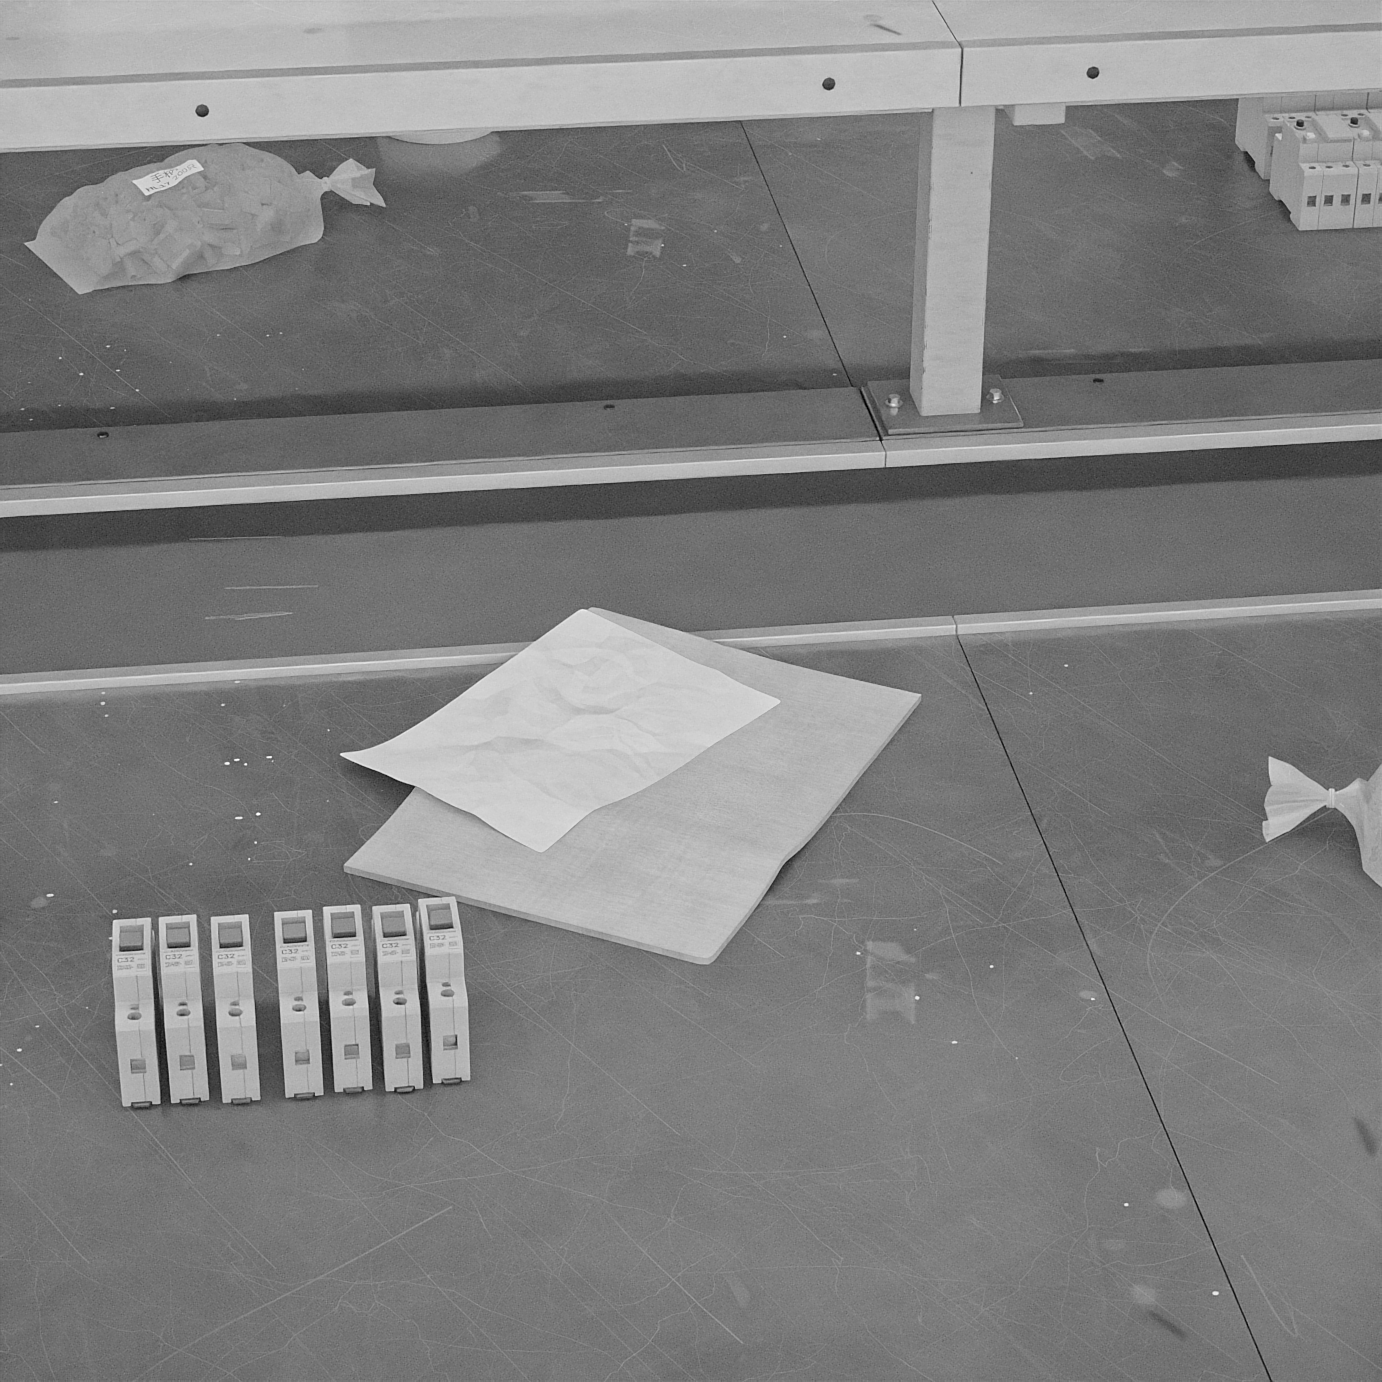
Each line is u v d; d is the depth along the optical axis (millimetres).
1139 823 1879
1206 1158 1624
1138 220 2621
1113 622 2072
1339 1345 1510
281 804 1891
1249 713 1982
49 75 1896
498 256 2553
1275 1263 1558
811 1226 1579
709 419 2287
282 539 2161
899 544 2160
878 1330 1517
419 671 2018
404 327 2442
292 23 1973
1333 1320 1524
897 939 1781
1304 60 1970
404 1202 1592
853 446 2257
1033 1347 1508
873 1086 1671
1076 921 1796
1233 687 2008
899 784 1912
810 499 2213
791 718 1966
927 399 2279
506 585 2110
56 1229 1574
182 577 2117
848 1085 1672
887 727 1958
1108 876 1833
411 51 1933
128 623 2066
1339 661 2035
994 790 1908
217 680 2008
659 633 2038
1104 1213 1588
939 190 2207
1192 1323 1522
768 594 2102
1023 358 2402
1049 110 1981
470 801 1873
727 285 2509
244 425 2275
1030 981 1749
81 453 2237
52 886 1819
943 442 2263
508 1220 1581
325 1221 1580
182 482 2207
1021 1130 1642
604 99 1924
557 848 1843
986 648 2046
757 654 2038
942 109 2180
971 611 2085
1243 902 1812
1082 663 2031
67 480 2204
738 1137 1636
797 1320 1522
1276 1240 1572
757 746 1937
